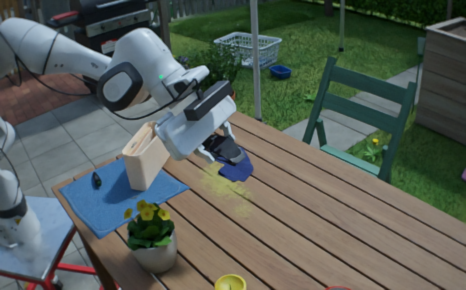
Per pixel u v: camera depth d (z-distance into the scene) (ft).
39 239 3.797
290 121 9.685
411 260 2.692
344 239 2.957
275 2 22.555
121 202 3.492
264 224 3.170
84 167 8.444
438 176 7.353
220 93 2.527
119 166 3.993
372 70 12.500
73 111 11.062
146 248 2.576
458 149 8.222
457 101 8.043
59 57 2.599
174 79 2.487
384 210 3.198
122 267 2.826
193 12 20.188
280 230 3.099
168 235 2.747
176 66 2.527
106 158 8.710
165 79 2.476
